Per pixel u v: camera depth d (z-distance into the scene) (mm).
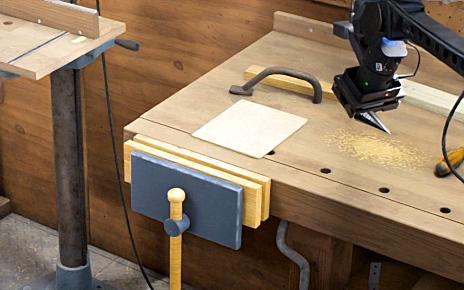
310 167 2085
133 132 2251
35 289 3228
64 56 2458
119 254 3413
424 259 1904
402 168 2060
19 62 2445
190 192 2120
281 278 3018
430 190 1987
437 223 1894
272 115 2264
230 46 2819
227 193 2060
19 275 3371
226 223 2091
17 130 3492
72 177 2970
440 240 1866
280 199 2068
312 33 2569
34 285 3245
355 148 2135
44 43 2525
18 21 2646
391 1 1651
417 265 1918
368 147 2135
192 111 2308
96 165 3322
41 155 3465
